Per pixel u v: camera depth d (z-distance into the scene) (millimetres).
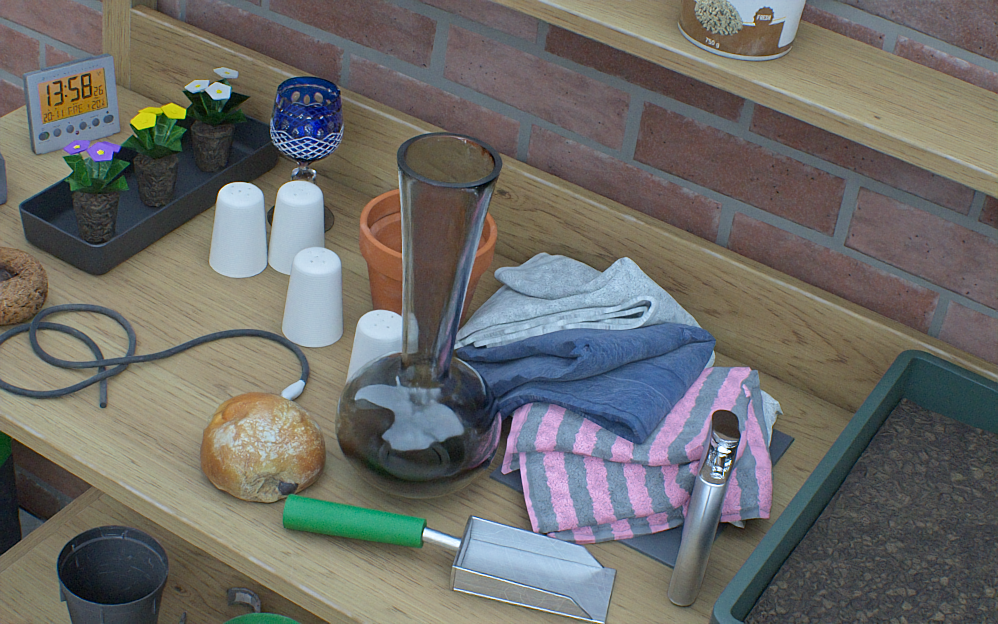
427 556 1317
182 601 2013
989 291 1480
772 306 1532
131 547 1946
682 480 1340
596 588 1305
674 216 1627
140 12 1798
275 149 1737
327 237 1664
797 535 1240
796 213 1553
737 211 1590
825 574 1219
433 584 1292
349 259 1638
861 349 1501
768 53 1353
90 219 1581
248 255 1580
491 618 1270
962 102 1344
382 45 1728
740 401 1404
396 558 1310
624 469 1361
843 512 1288
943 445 1365
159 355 1468
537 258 1627
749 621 1177
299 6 1764
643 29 1377
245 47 1759
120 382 1442
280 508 1340
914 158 1282
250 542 1304
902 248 1508
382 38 1724
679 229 1567
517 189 1629
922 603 1212
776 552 1191
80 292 1541
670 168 1605
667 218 1633
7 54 2054
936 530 1276
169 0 1860
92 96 1741
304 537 1317
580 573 1317
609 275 1487
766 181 1555
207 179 1719
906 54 1420
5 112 2107
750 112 1533
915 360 1394
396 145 1686
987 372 1441
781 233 1572
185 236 1636
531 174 1615
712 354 1534
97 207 1571
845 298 1566
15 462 2465
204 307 1546
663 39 1366
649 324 1441
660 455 1346
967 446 1369
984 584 1233
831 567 1227
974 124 1315
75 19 1958
